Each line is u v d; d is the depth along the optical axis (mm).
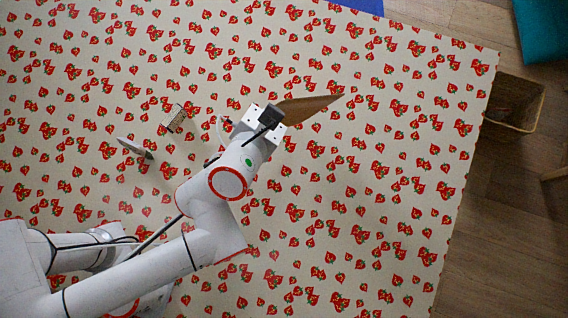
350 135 1491
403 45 1538
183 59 1553
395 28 1549
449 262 2097
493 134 2099
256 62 1543
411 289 1404
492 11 2296
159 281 877
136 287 862
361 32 1550
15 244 844
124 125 1520
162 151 1501
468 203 2140
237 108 1518
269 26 1564
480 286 2075
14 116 1536
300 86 1525
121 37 1573
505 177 2155
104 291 847
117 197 1479
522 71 2239
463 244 2108
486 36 2275
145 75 1547
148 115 1523
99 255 1149
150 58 1557
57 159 1507
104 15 1589
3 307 798
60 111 1534
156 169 1491
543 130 2187
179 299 1420
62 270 1020
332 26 1557
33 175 1500
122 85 1543
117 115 1526
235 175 851
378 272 1416
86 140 1515
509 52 2258
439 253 1420
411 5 2315
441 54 1529
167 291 1408
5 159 1512
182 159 1494
